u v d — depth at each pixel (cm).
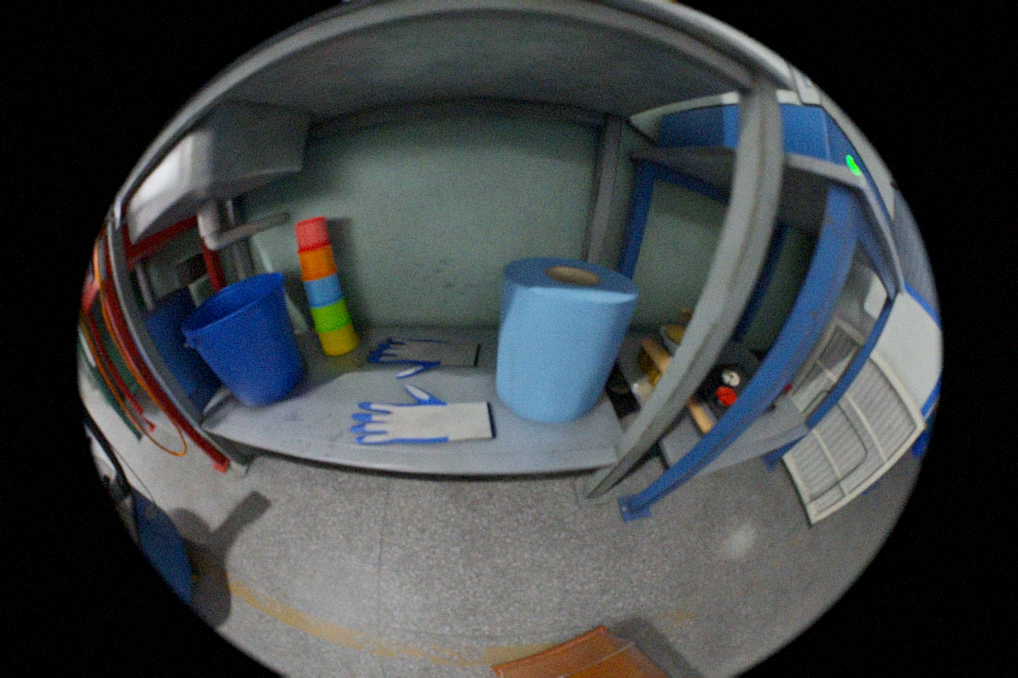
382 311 66.8
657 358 53.2
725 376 53.8
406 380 52.4
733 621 15.4
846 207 6.6
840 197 6.7
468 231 55.1
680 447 41.3
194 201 14.0
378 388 49.8
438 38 8.8
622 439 39.5
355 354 57.9
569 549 41.6
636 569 36.0
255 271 52.5
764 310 72.7
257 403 39.7
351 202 46.7
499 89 26.6
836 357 38.5
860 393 27.7
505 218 53.7
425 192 48.0
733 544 35.4
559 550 41.5
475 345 62.5
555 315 32.4
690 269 62.8
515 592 33.3
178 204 10.2
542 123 38.5
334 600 24.5
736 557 32.0
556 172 46.7
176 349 31.6
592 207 49.2
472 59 15.0
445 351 59.8
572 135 40.4
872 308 24.8
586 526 46.0
